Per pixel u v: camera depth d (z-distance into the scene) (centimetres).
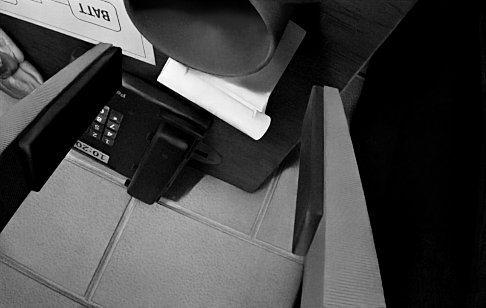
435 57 76.4
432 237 52.1
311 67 35.0
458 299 40.6
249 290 65.7
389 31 27.8
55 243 62.0
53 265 60.7
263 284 66.4
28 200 63.4
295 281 67.6
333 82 35.7
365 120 79.9
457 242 45.9
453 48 69.3
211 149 59.4
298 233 5.1
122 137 55.2
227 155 59.7
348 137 6.1
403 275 55.0
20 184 5.2
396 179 72.4
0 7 44.4
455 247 45.9
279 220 70.7
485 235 28.4
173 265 64.8
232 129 51.6
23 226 61.8
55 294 59.2
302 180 5.9
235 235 68.7
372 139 78.7
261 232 69.4
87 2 37.6
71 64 6.6
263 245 69.2
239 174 64.8
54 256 61.3
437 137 63.1
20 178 5.2
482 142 33.4
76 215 64.3
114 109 51.1
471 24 64.9
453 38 70.8
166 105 48.5
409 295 50.9
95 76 6.6
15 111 5.3
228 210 69.6
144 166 52.2
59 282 60.0
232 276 66.0
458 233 46.6
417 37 91.2
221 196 70.2
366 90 82.5
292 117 43.6
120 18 38.2
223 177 68.9
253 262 67.4
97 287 61.1
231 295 64.8
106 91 7.2
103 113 51.7
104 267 62.7
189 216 68.3
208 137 56.6
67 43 47.3
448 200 52.2
